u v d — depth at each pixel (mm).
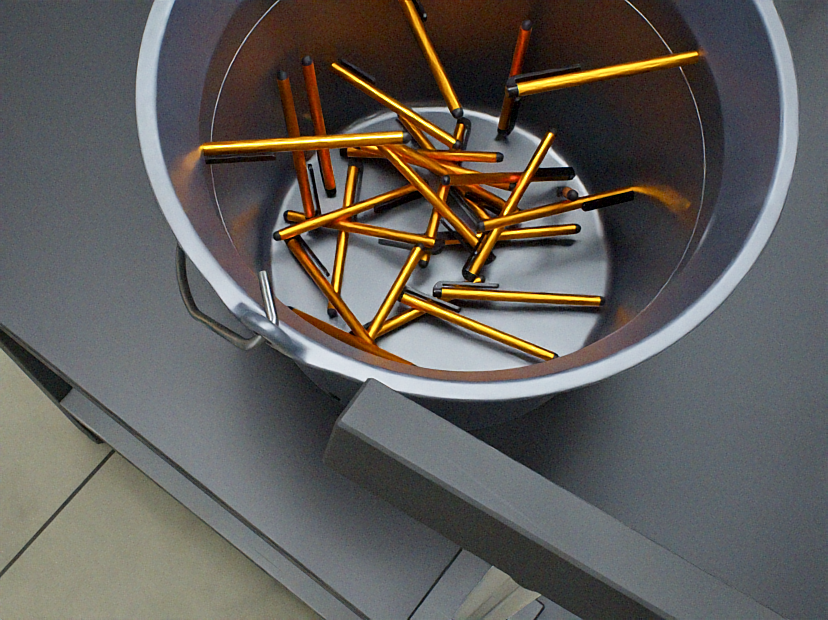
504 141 801
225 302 521
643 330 534
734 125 590
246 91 668
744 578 713
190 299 567
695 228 607
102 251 772
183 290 575
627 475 732
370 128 802
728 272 531
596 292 767
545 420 742
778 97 563
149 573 1462
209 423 737
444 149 798
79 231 776
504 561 410
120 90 810
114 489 1495
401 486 411
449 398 509
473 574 699
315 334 536
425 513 414
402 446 405
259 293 542
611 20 672
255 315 504
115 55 819
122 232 777
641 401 748
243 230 700
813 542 721
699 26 611
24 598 1449
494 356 752
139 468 1276
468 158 762
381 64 761
